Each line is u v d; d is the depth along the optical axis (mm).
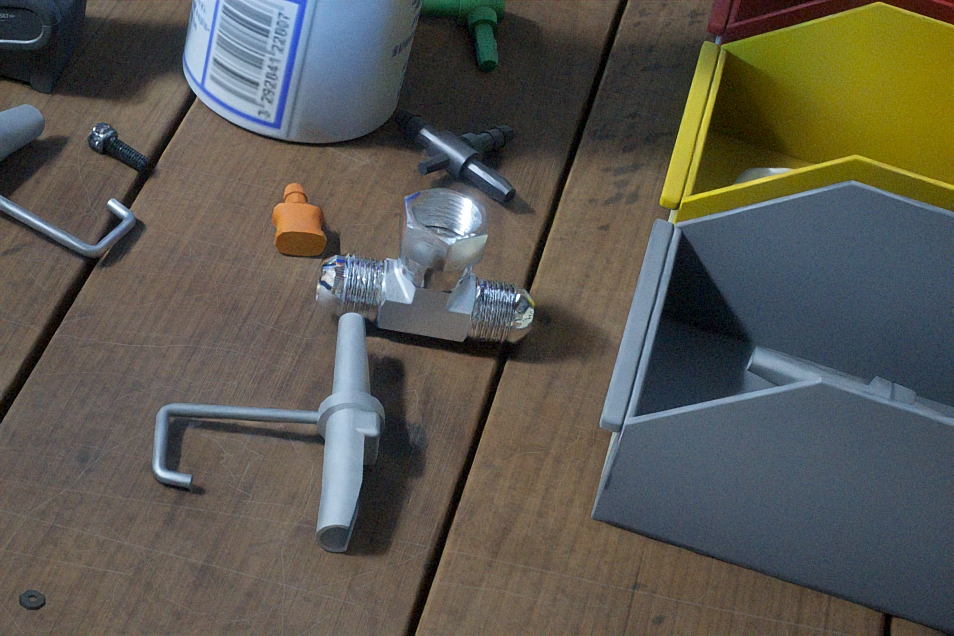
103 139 815
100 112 840
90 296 762
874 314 796
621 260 842
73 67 858
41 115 812
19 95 837
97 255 771
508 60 929
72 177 808
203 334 760
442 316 769
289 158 845
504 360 1067
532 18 958
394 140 868
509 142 876
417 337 783
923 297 788
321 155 851
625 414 712
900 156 902
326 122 848
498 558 710
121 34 882
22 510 681
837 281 791
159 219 801
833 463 699
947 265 778
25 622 649
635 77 940
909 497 700
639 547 728
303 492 713
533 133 893
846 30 875
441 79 907
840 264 787
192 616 664
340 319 755
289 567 688
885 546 713
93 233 786
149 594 667
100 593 663
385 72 849
